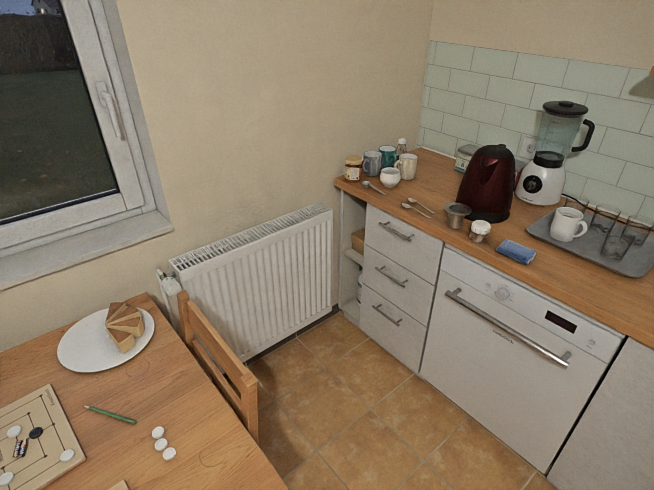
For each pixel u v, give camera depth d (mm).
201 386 1102
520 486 1596
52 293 1305
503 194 1447
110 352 1184
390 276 1745
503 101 1739
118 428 1001
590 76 1465
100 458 939
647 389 1121
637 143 1429
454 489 1588
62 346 1203
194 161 1421
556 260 1308
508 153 1417
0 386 1102
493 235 1432
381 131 1974
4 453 936
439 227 1477
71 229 1372
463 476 1628
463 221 1512
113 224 1448
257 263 1648
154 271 1507
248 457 941
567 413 1350
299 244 1753
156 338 1246
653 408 1127
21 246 1298
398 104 1969
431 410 1872
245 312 1718
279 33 1419
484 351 1536
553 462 1545
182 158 1389
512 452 1709
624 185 1506
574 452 1385
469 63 1795
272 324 1873
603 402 1236
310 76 1577
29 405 1040
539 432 1472
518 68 1644
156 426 1005
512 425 1563
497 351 1487
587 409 1287
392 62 1824
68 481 897
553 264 1290
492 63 1717
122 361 1157
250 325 1781
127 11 1109
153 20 1157
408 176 1796
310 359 2118
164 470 916
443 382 1790
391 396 1934
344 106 1754
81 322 1286
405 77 1919
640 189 1472
